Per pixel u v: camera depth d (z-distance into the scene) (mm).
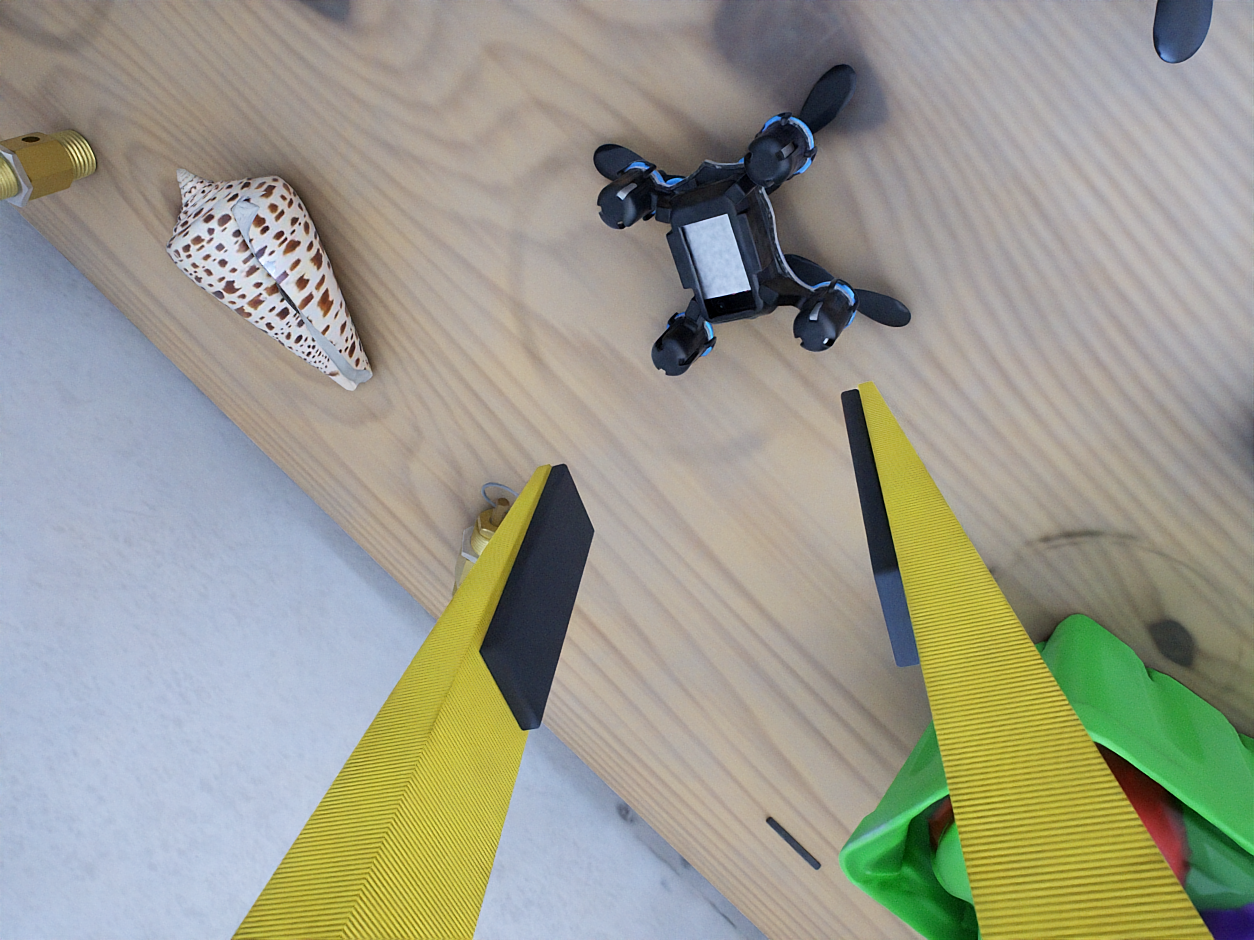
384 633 322
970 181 160
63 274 316
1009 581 200
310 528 325
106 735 255
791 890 303
